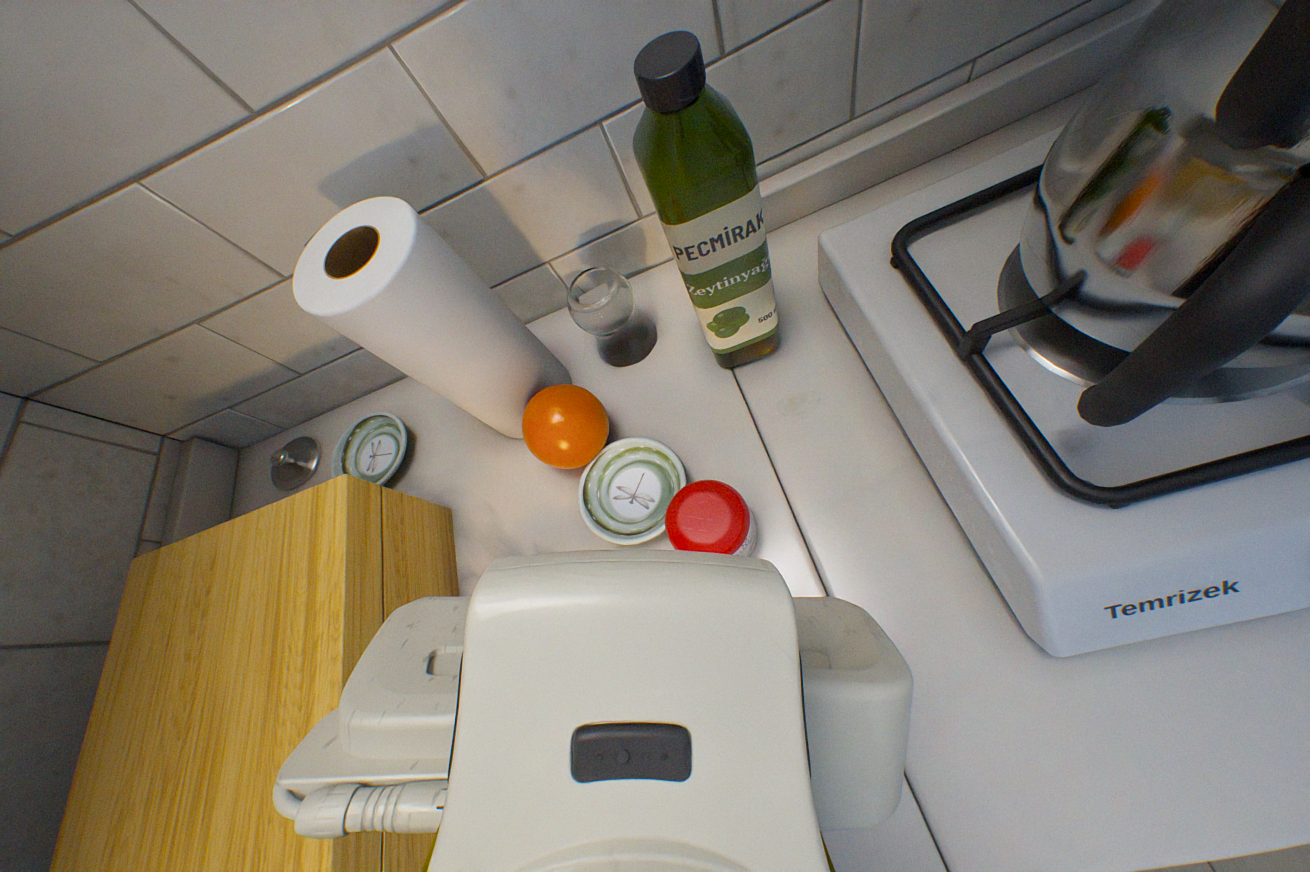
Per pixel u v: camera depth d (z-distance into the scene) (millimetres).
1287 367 271
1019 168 363
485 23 318
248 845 298
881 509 375
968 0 383
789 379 437
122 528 516
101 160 337
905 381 335
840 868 308
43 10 276
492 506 483
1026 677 314
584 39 338
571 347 528
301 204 388
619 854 85
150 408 539
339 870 282
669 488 423
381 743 151
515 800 88
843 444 401
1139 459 276
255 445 626
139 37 291
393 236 314
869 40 388
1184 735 286
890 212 382
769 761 90
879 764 157
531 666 91
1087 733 297
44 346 447
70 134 323
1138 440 279
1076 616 275
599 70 357
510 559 105
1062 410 296
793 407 426
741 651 92
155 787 332
